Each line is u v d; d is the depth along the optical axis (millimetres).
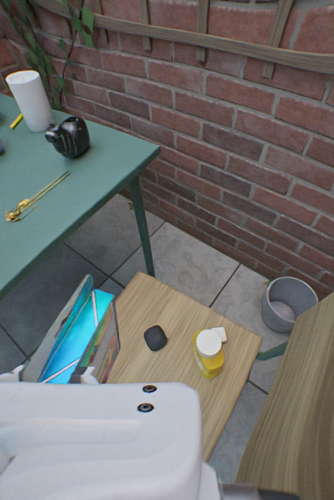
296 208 832
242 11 564
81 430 106
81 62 983
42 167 520
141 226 720
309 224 841
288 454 239
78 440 100
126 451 91
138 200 642
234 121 769
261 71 620
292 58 541
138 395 133
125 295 644
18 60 1244
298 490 215
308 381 279
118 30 759
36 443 99
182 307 620
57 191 475
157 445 94
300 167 734
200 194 1077
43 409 117
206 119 821
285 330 943
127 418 113
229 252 1222
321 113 598
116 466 84
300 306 1019
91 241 1323
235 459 784
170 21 670
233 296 1119
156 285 657
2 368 966
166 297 637
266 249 1048
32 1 899
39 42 1057
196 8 614
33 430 106
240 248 1148
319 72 529
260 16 551
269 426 304
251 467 291
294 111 637
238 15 572
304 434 231
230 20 586
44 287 1176
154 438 98
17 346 1020
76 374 179
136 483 79
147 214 1422
